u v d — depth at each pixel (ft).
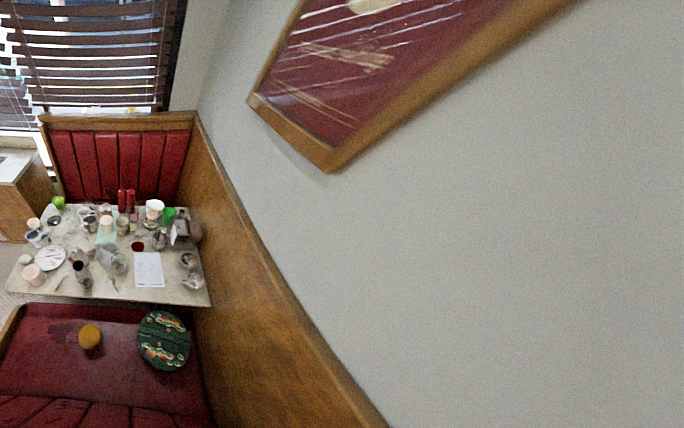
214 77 3.117
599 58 0.733
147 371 2.791
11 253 6.159
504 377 0.781
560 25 0.784
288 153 1.495
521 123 0.782
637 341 0.668
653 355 0.660
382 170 1.007
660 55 0.689
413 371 0.921
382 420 1.001
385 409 1.005
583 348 0.704
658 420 0.666
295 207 1.388
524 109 0.785
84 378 2.770
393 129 0.980
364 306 1.030
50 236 3.401
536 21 0.784
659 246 0.655
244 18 2.454
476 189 0.815
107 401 2.609
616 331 0.680
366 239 1.027
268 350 1.521
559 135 0.740
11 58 3.603
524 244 0.751
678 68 0.674
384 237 0.976
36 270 2.823
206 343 2.643
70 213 3.796
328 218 1.183
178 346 2.410
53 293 2.678
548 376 0.737
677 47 0.681
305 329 1.211
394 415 0.984
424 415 0.916
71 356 2.947
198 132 3.341
